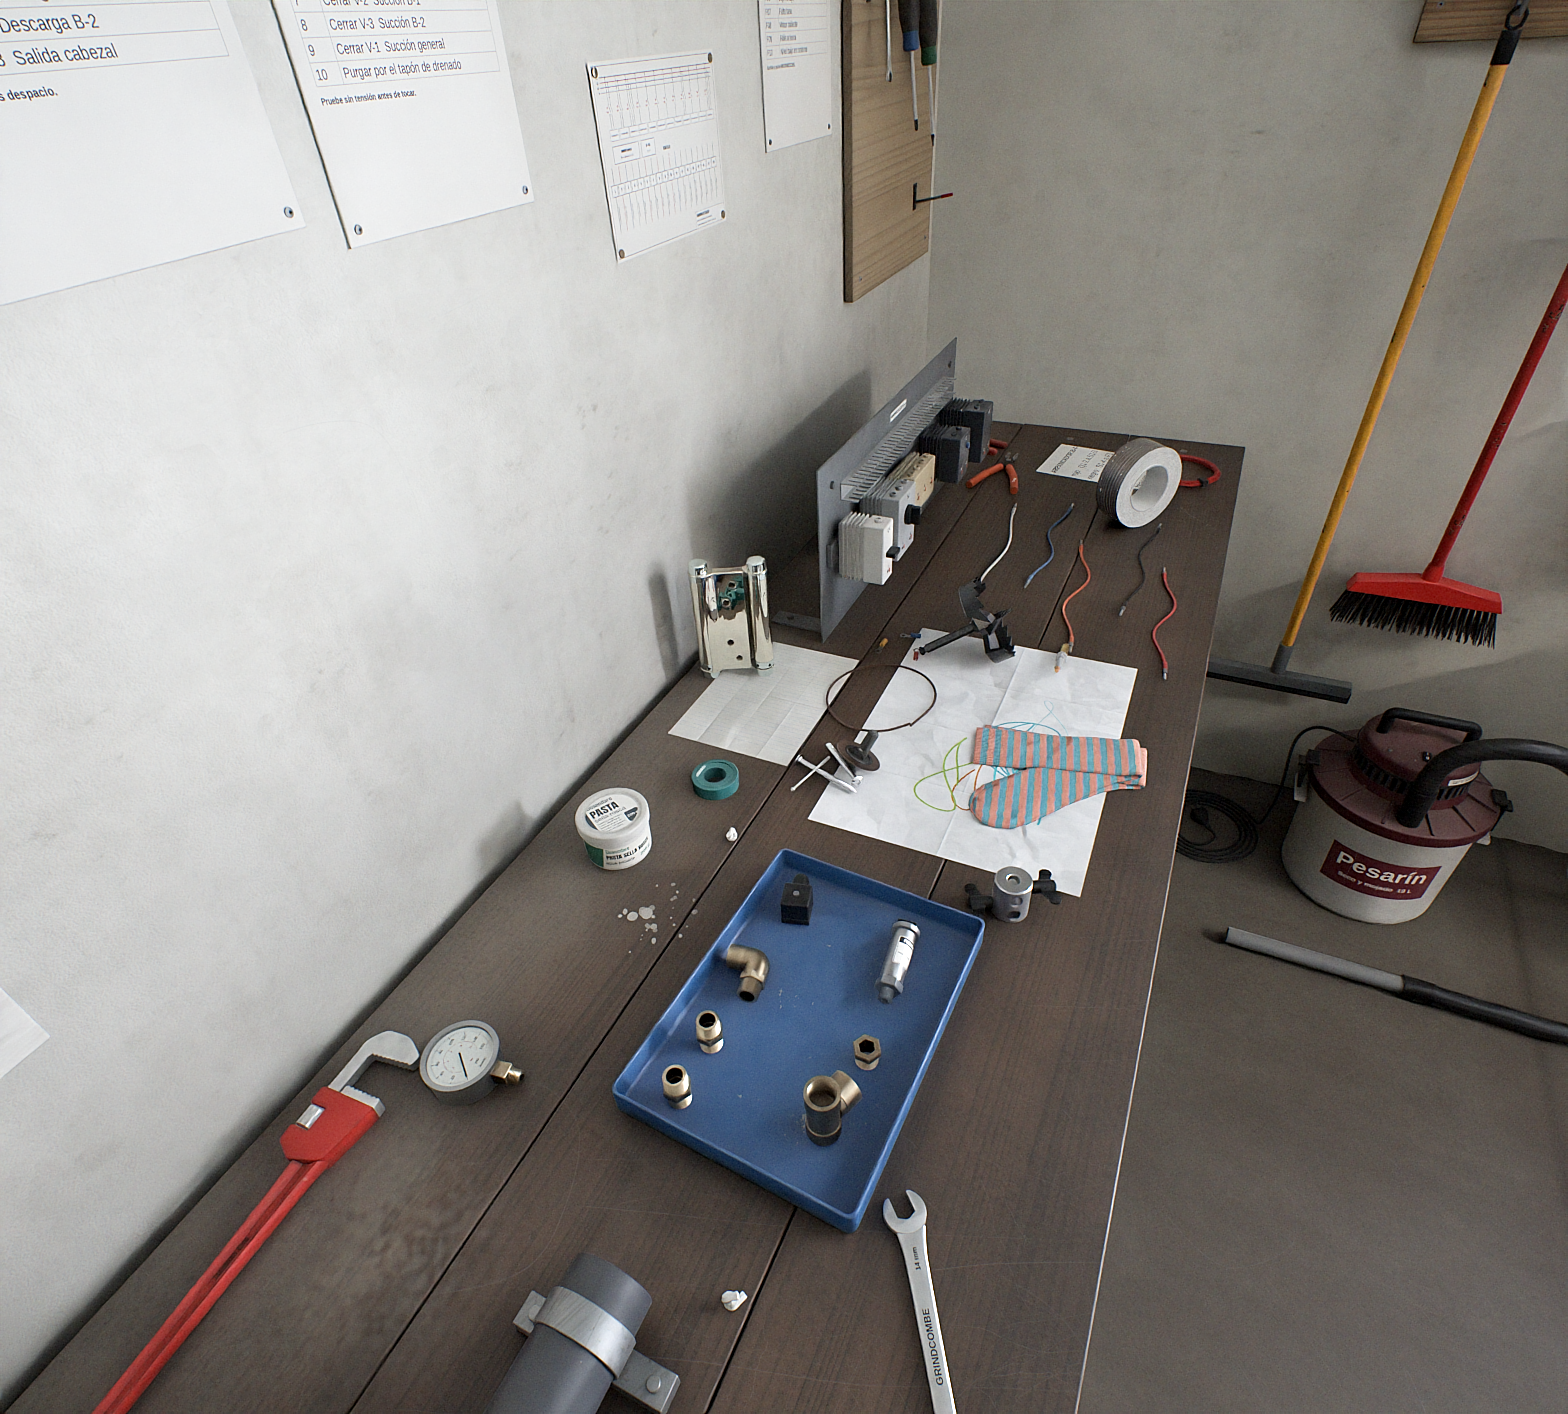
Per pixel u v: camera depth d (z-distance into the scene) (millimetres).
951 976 816
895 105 1430
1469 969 1750
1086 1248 635
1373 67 1369
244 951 706
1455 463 1626
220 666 633
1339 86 1398
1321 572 1838
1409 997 1689
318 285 633
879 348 1667
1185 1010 1714
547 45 772
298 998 767
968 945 842
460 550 817
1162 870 904
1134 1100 1580
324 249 631
